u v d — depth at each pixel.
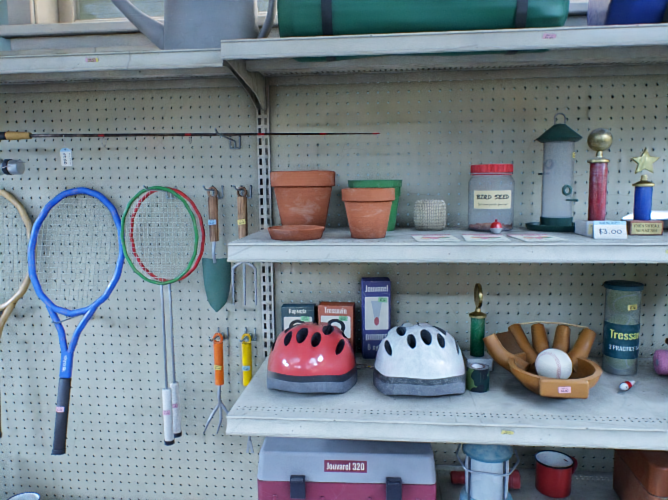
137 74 1.258
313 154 1.416
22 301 1.547
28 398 1.583
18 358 1.570
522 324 1.323
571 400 1.127
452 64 1.176
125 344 1.533
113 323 1.528
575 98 1.337
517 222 1.387
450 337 1.183
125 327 1.526
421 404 1.115
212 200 1.396
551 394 1.073
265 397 1.161
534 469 1.447
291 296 1.469
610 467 1.442
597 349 1.407
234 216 1.457
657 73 1.299
